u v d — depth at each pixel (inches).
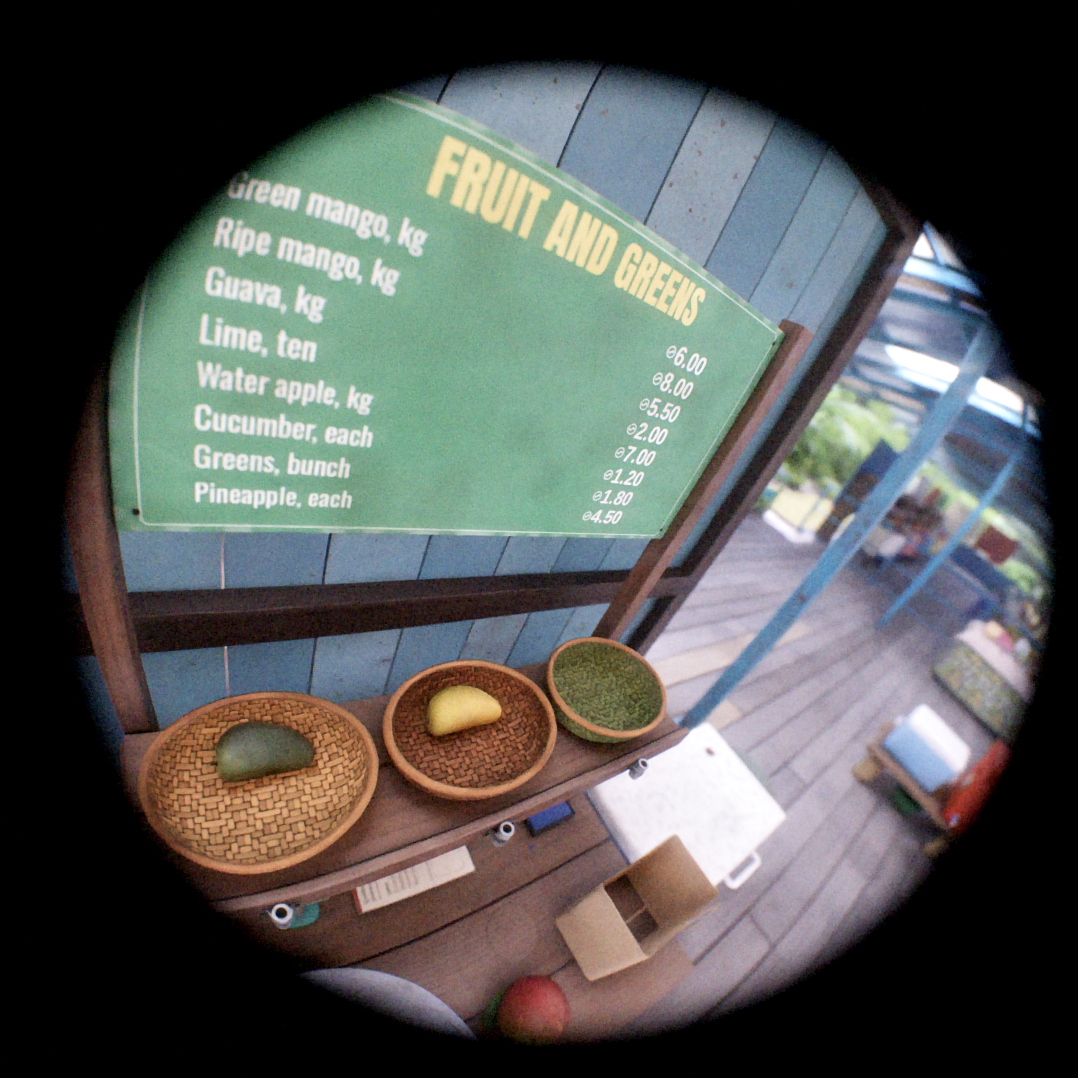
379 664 32.16
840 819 87.68
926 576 187.34
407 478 16.39
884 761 95.56
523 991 21.11
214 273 9.41
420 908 25.54
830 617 186.53
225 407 11.60
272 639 23.25
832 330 34.82
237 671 25.47
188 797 14.62
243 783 16.14
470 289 13.18
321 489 14.84
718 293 18.23
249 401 11.87
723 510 43.69
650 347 18.33
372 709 21.77
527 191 12.02
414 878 26.68
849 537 67.20
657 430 21.98
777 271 27.40
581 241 13.88
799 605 73.61
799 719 113.42
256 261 9.80
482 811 19.75
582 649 30.19
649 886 30.91
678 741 28.84
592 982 25.16
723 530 43.81
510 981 23.71
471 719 21.78
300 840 15.42
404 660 33.40
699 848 41.26
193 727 15.69
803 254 27.51
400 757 17.96
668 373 19.85
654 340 18.20
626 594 31.71
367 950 22.26
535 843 32.24
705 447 25.07
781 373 23.07
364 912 23.99
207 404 11.27
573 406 18.28
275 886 13.83
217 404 11.42
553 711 23.49
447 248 12.05
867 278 32.18
